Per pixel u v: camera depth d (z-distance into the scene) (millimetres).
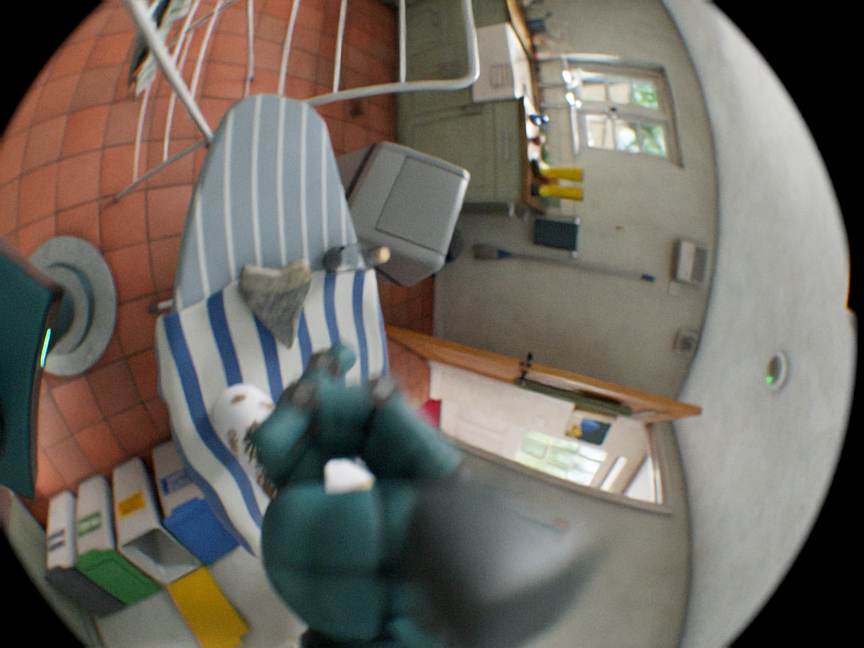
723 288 813
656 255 1202
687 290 1109
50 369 333
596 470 2040
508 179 1187
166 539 578
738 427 495
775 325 338
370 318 453
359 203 641
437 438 100
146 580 329
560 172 1091
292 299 302
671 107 755
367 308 441
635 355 1460
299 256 322
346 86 1096
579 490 983
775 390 291
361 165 667
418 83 313
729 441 533
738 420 510
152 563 424
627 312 1436
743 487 315
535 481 1105
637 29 490
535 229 1609
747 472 328
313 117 270
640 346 1423
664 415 987
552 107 1255
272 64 734
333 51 926
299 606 56
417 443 97
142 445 703
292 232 304
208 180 201
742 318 607
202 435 248
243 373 288
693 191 877
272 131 236
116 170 440
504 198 1244
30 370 83
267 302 278
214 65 538
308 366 153
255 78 715
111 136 358
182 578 463
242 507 298
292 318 313
